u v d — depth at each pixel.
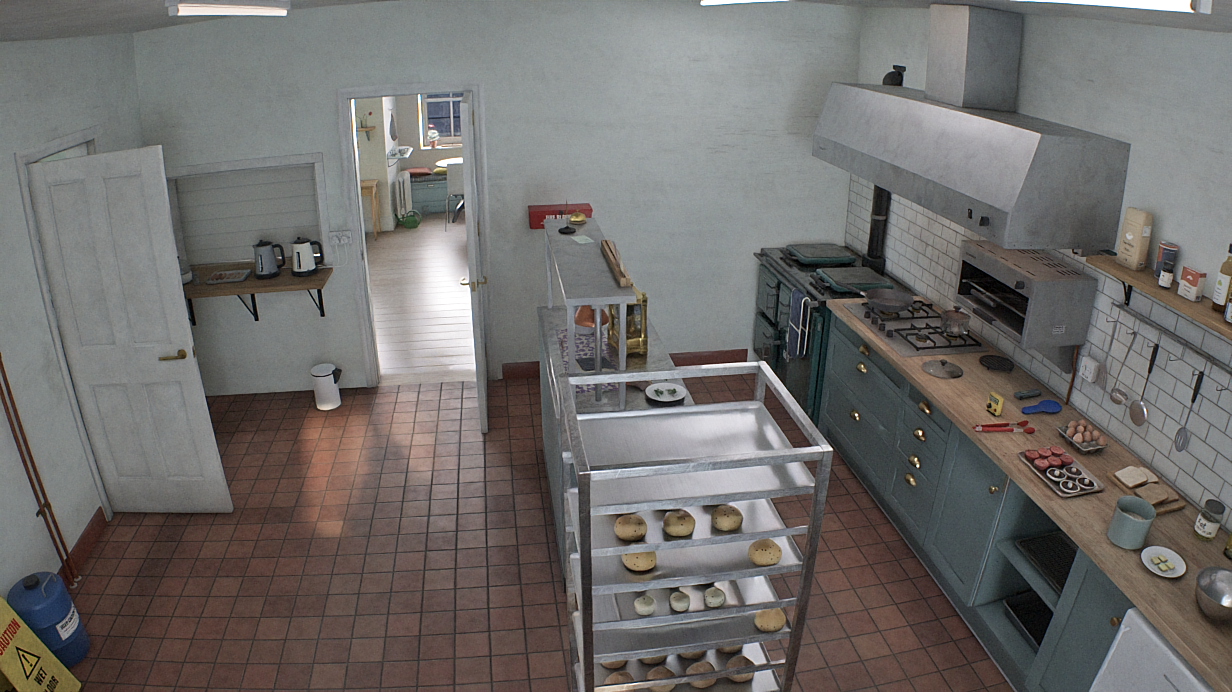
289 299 5.078
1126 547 2.231
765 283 5.368
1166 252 2.454
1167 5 1.169
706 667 2.144
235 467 4.383
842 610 3.360
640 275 5.429
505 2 4.558
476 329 4.557
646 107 4.969
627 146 5.054
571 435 1.807
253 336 5.134
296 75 4.508
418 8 4.482
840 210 5.471
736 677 2.137
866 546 3.790
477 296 4.478
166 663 2.880
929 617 3.282
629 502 1.751
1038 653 2.586
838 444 4.636
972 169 2.984
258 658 2.986
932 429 3.416
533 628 3.272
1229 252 2.113
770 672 2.184
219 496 3.894
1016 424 3.034
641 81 4.895
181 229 4.923
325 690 2.862
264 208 5.031
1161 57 2.420
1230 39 2.081
